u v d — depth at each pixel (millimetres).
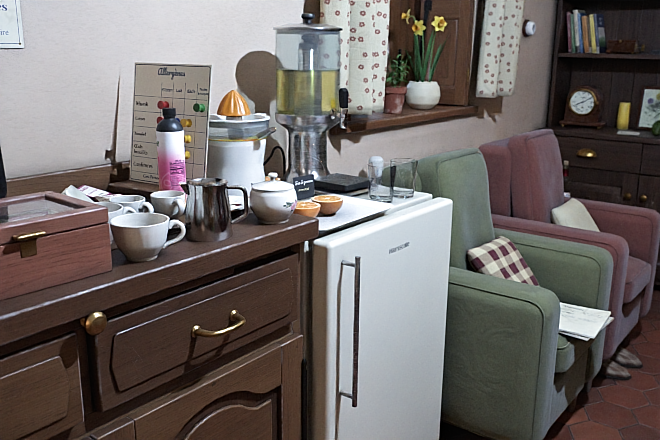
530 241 2308
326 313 1415
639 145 3408
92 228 993
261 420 1345
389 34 3038
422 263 1703
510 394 1867
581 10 3712
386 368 1643
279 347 1350
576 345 1985
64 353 961
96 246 1004
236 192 1592
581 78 3878
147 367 1082
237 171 1585
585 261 2185
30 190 1430
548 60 3724
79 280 989
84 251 990
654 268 2777
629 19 3667
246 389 1289
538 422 1863
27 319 886
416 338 1743
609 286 2225
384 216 1595
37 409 937
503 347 1850
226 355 1261
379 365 1613
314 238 1434
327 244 1381
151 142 1547
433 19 2984
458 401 1970
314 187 1808
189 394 1170
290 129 1820
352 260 1447
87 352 1048
